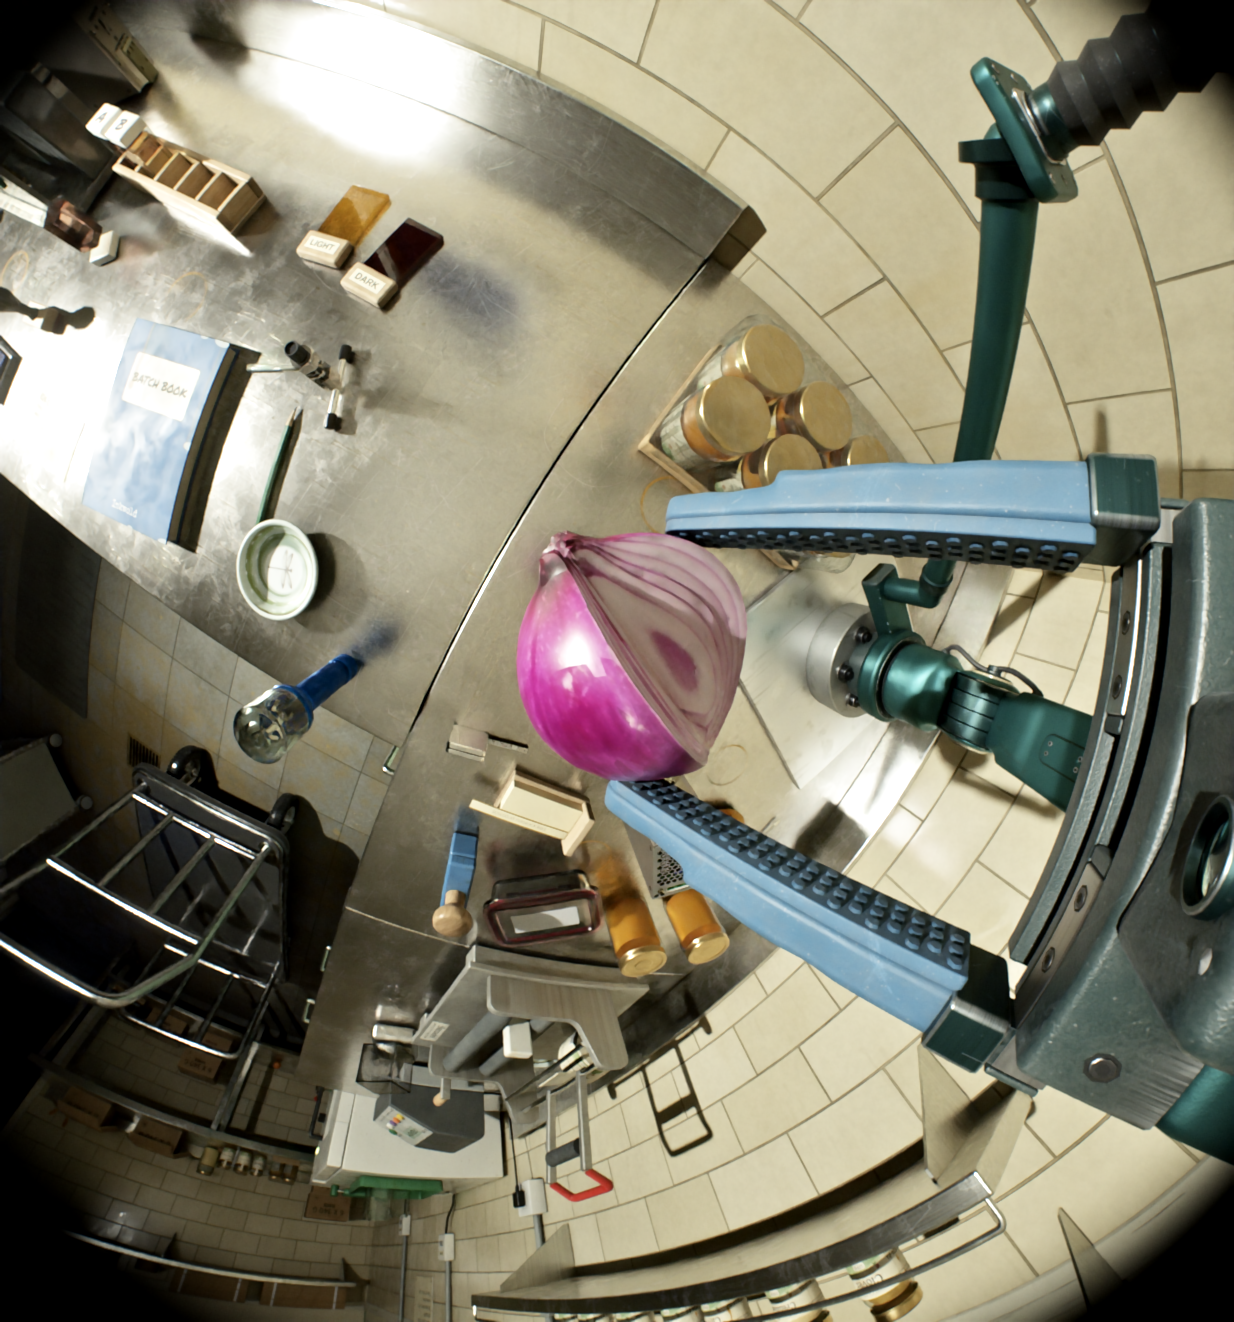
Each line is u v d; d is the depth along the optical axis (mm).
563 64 146
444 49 128
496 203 254
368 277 236
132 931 945
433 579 338
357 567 315
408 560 327
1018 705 216
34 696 651
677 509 101
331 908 1256
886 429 426
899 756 512
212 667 945
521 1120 362
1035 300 155
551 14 102
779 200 219
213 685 956
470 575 346
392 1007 450
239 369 231
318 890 1222
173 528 238
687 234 294
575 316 310
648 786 103
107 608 754
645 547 96
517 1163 515
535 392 321
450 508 327
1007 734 220
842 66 91
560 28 113
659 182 241
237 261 194
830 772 538
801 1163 233
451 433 311
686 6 84
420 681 355
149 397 191
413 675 352
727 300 339
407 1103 414
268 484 266
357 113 173
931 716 312
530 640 86
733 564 412
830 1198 177
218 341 204
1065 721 165
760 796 506
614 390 338
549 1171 250
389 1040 427
